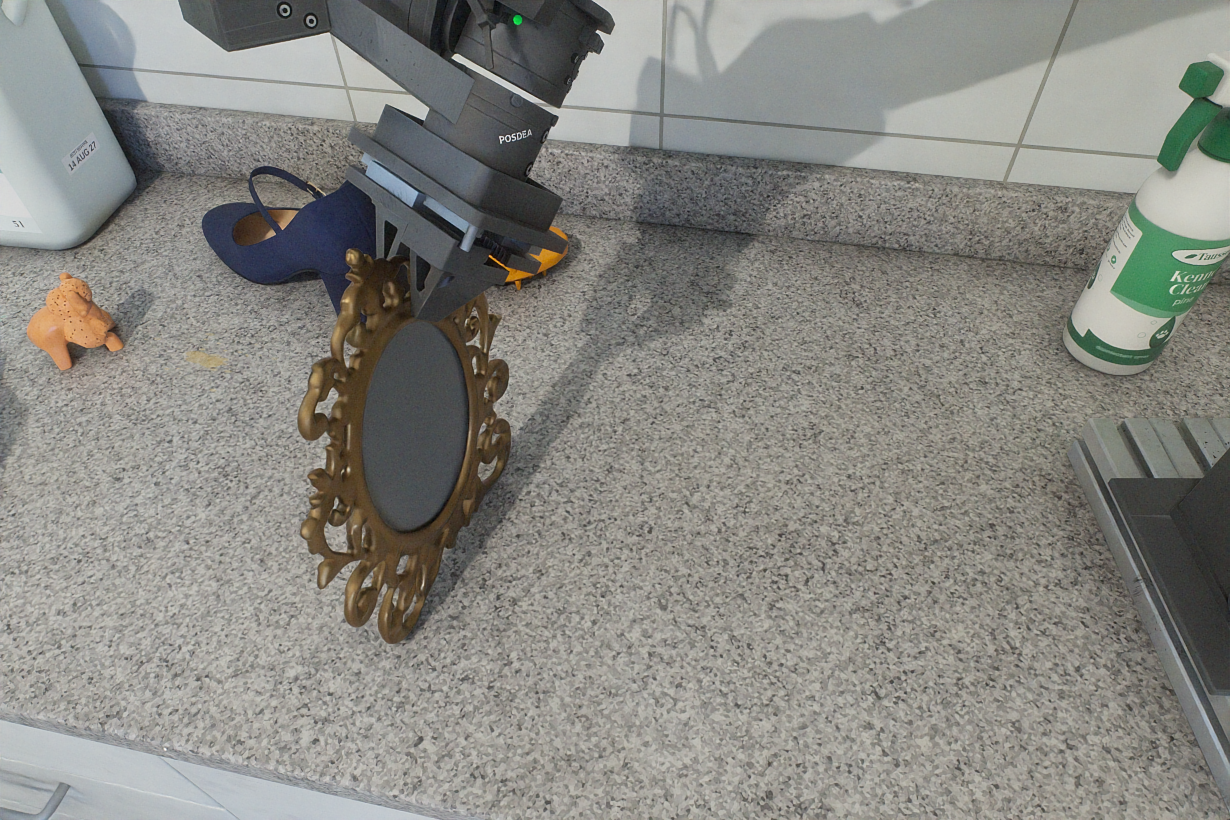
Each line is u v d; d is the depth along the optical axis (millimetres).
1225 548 453
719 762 450
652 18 659
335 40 731
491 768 451
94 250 771
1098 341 621
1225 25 580
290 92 781
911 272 725
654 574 529
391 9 377
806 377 643
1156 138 648
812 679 480
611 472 585
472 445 525
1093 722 461
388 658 495
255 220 776
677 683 481
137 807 770
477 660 493
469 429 521
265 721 471
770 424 611
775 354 660
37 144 706
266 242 687
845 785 441
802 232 752
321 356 669
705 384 640
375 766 453
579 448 600
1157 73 613
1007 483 571
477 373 520
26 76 688
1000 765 446
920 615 506
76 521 566
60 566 542
